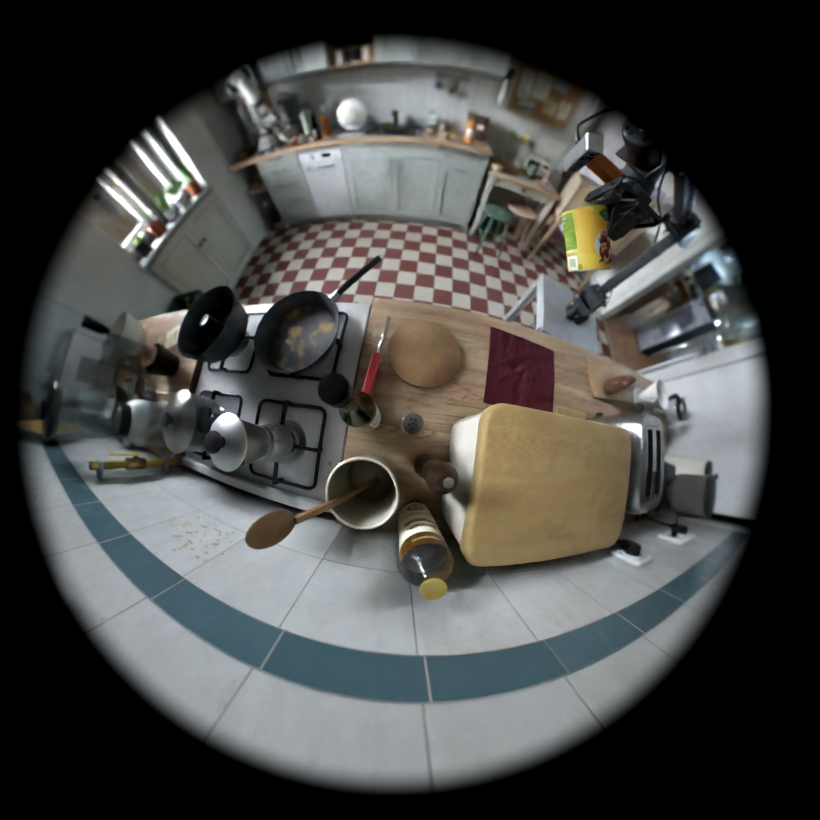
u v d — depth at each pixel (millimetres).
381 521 281
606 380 454
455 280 1530
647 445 247
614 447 249
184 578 123
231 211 1094
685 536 184
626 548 226
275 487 450
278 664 82
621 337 1486
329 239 1626
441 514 403
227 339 381
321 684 75
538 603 174
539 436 254
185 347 371
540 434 254
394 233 1626
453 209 1376
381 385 461
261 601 147
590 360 462
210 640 76
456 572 273
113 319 532
